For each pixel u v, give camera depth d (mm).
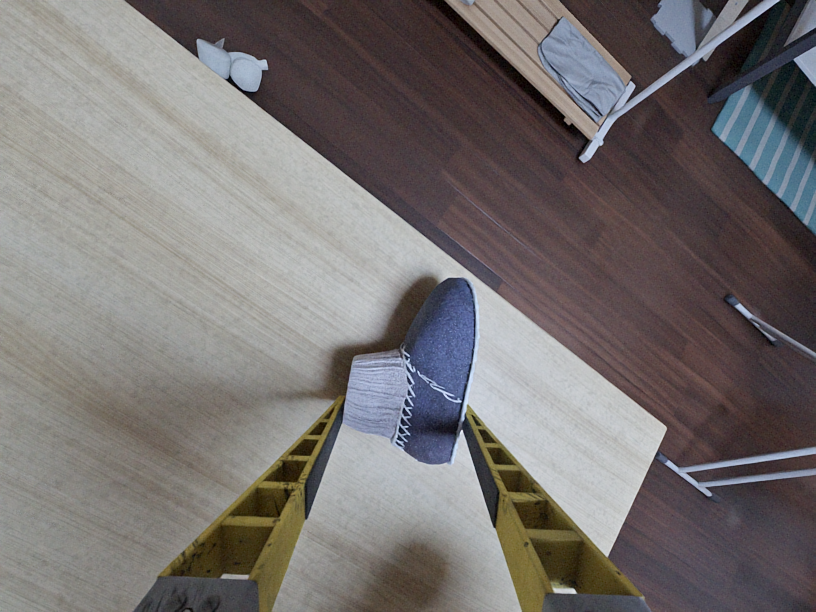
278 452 186
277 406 188
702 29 1301
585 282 1111
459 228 1003
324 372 195
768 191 1367
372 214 207
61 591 159
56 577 159
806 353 1059
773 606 1255
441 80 1013
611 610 70
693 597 1160
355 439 198
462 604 209
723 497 1219
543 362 233
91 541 163
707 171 1283
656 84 947
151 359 173
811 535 1328
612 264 1143
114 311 170
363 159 938
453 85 1023
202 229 182
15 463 157
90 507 164
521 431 226
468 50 1042
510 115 1069
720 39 789
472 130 1031
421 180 980
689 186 1255
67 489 162
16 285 161
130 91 177
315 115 910
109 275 170
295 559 186
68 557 160
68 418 163
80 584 161
